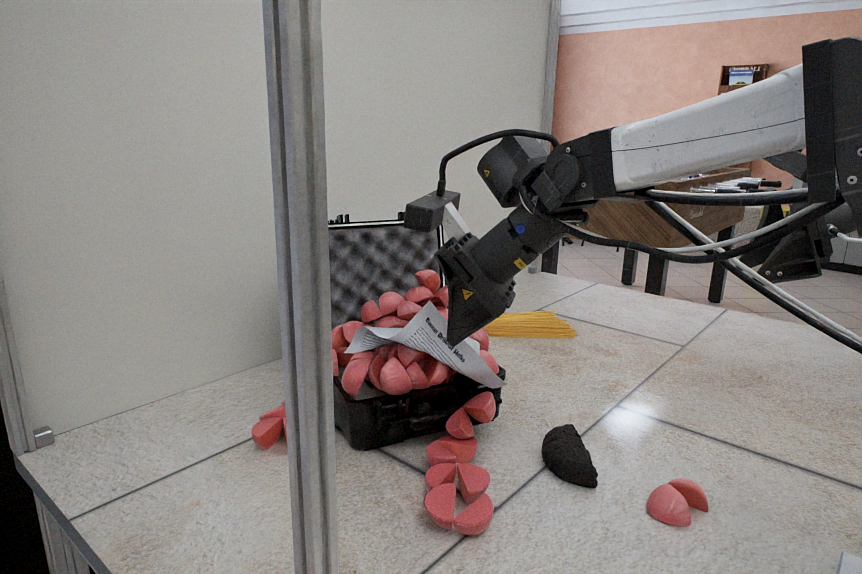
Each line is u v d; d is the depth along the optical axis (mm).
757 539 562
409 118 1090
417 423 688
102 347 738
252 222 871
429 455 647
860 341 495
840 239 4715
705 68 5560
